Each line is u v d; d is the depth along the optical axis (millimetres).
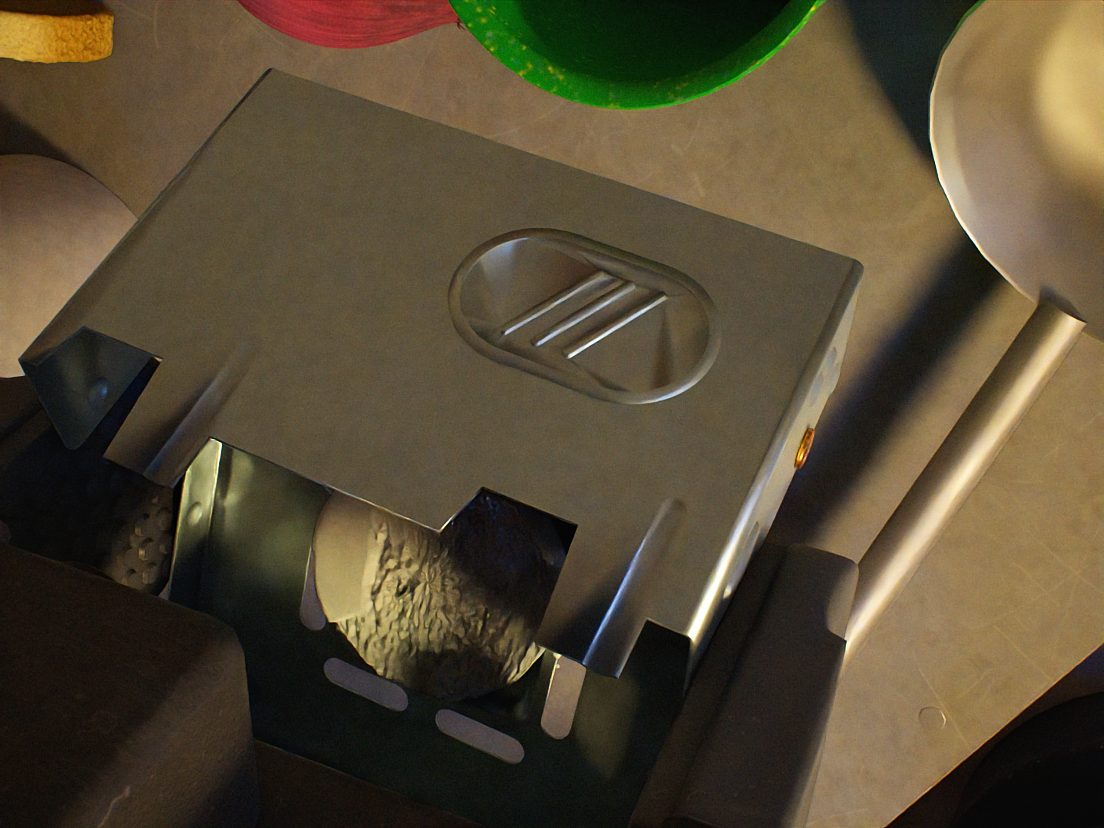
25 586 98
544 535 173
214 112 415
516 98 371
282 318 150
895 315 341
